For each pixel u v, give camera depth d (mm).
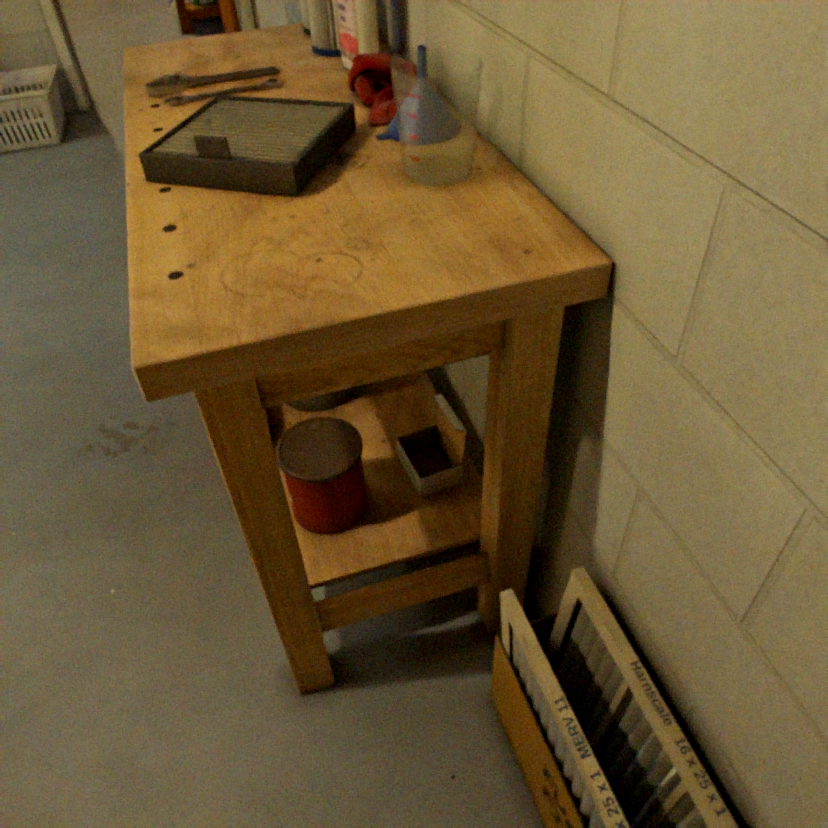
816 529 582
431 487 1326
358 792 1184
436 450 1422
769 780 738
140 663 1374
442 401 1320
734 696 767
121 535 1608
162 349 703
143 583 1510
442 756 1221
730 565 716
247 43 1479
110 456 1796
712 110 580
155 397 717
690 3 572
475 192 923
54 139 3343
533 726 1037
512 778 1189
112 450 1812
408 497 1338
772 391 594
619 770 1021
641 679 902
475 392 1447
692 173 625
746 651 724
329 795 1182
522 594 1316
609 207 774
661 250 700
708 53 567
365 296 756
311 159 954
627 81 684
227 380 731
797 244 528
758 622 692
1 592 1507
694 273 658
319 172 990
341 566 1230
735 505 683
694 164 619
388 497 1340
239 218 900
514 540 1179
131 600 1480
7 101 3155
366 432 1471
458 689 1309
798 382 562
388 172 980
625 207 743
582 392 957
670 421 761
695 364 691
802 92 488
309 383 843
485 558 1248
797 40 481
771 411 601
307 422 1267
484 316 781
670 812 883
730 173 578
